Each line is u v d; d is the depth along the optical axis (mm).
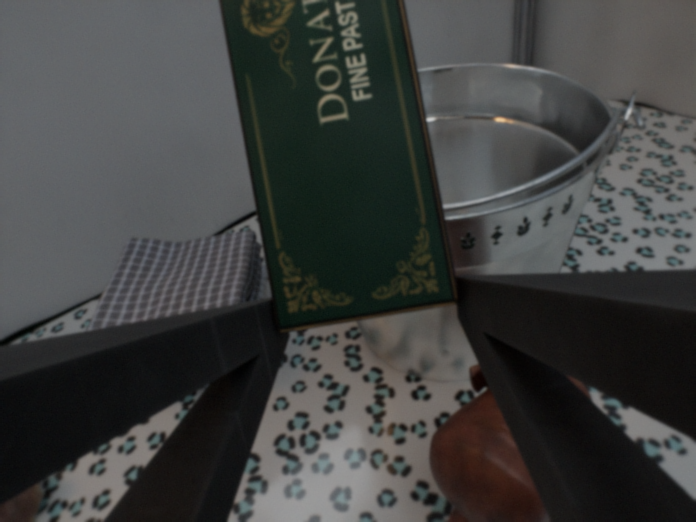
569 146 362
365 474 345
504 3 730
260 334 91
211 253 487
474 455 206
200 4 499
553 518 64
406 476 339
